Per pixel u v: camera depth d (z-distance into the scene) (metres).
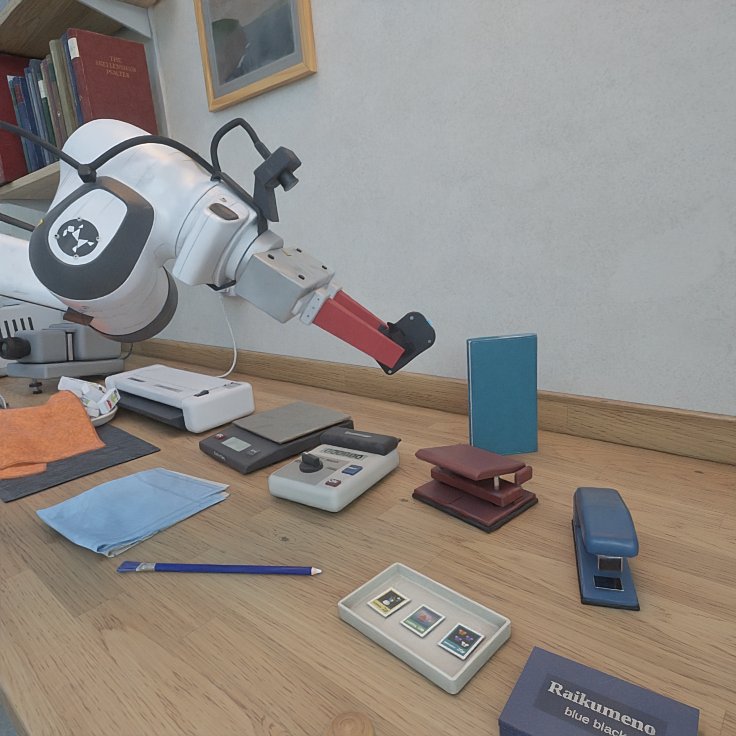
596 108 0.665
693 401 0.669
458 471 0.543
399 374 0.964
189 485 0.687
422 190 0.863
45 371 1.215
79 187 0.442
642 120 0.635
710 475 0.620
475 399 0.694
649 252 0.663
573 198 0.709
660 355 0.682
